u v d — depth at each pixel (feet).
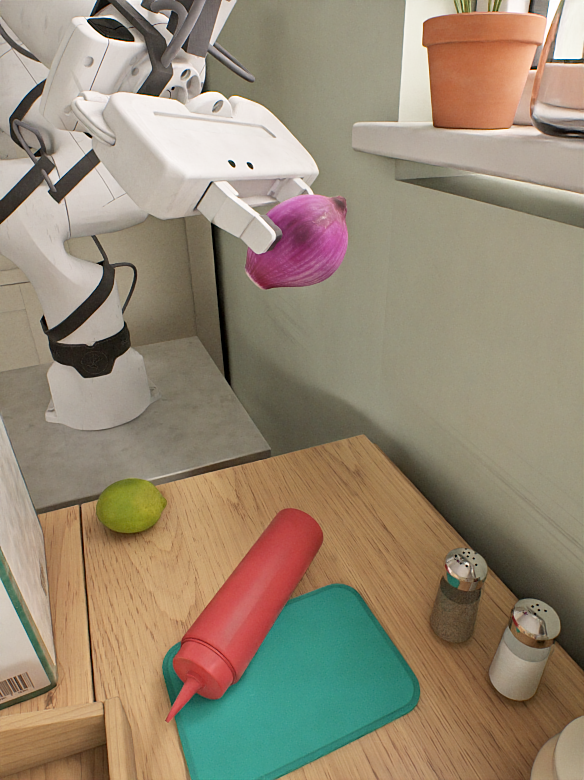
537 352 1.463
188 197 0.982
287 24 2.529
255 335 4.240
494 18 1.276
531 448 1.560
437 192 1.733
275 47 2.723
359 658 1.356
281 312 3.510
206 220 4.610
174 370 3.181
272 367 3.967
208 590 1.569
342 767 1.135
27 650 1.198
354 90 2.083
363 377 2.543
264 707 1.248
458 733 1.191
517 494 1.659
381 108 1.933
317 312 2.923
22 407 2.833
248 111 1.296
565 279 1.321
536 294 1.423
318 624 1.449
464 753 1.152
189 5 1.062
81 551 1.715
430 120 1.893
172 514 1.860
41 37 1.150
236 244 4.234
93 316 2.403
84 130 1.106
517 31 1.293
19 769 1.097
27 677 1.235
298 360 3.382
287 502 1.905
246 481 2.012
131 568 1.646
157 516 1.743
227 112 1.211
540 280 1.400
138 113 0.943
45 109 1.030
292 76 2.601
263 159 1.189
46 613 1.408
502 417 1.657
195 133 1.049
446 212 1.711
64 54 0.958
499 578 1.831
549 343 1.415
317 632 1.427
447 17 1.325
